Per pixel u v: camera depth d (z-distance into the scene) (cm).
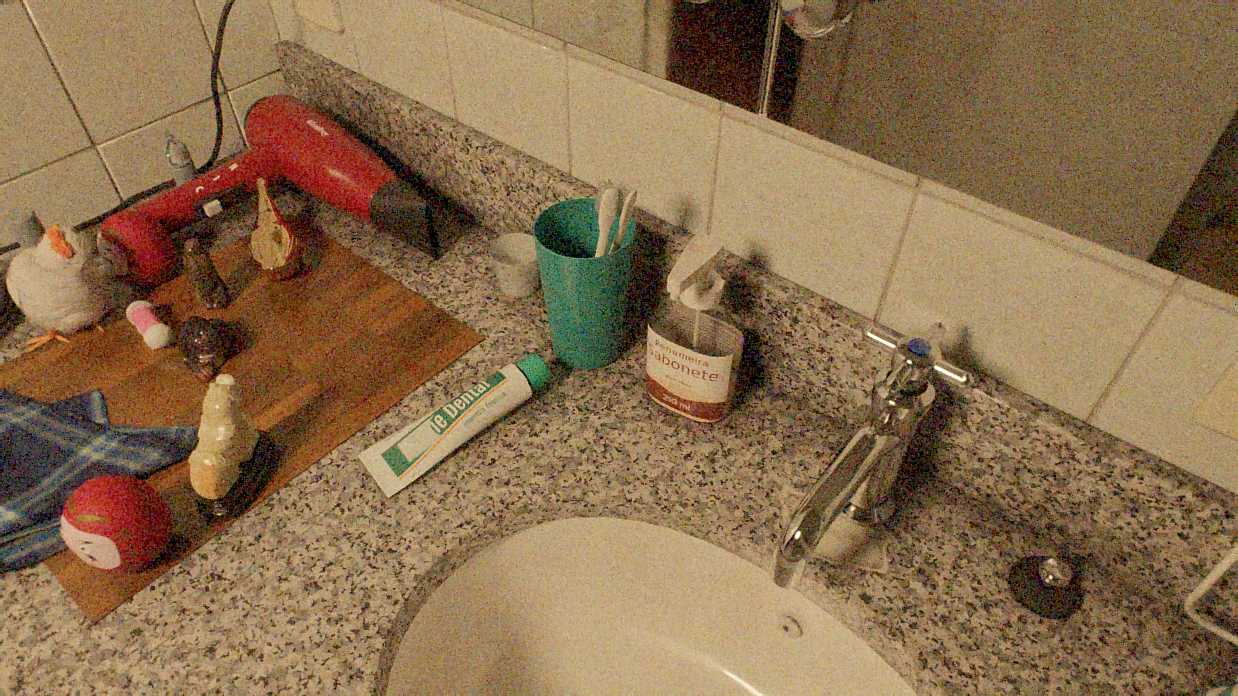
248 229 84.5
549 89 69.8
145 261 74.5
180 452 62.1
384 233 84.0
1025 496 57.5
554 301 65.0
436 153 82.8
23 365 70.4
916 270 55.7
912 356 49.0
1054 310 50.7
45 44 77.4
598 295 63.4
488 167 78.2
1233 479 49.2
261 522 59.4
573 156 72.5
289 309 75.5
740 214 63.4
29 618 54.1
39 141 80.7
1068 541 57.2
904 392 50.9
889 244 55.9
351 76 87.1
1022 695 50.6
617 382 69.3
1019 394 54.9
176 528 58.9
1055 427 52.9
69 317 69.4
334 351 71.7
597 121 68.1
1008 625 53.9
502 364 70.8
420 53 79.0
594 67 65.0
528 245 81.1
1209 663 52.1
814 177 56.9
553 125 72.0
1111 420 52.3
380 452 63.5
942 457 60.6
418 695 60.1
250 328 73.7
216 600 55.1
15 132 78.7
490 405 64.2
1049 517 57.1
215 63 83.4
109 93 83.6
